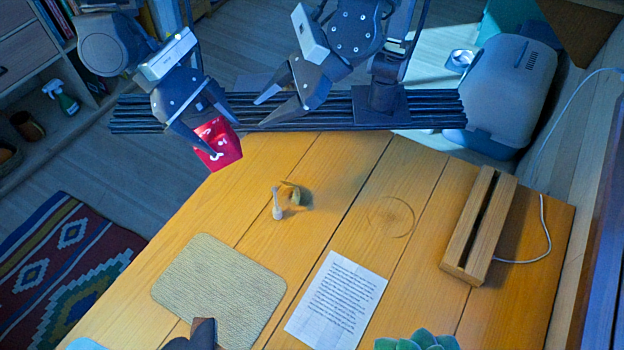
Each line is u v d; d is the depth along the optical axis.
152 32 2.121
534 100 1.570
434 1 2.614
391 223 0.825
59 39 1.669
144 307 0.732
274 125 0.957
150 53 0.563
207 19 2.537
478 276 0.719
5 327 1.434
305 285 0.751
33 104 1.985
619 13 1.169
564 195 0.962
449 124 0.966
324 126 0.969
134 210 1.717
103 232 1.650
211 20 2.529
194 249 0.795
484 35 2.260
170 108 0.570
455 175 0.893
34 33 1.543
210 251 0.792
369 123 0.941
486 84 1.619
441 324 0.706
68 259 1.585
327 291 0.743
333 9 2.579
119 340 0.699
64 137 1.854
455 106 0.977
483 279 0.716
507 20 2.134
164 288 0.749
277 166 0.917
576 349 0.498
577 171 0.951
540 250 0.785
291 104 0.563
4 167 1.690
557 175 1.103
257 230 0.821
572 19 1.281
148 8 2.007
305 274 0.764
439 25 2.460
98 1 0.513
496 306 0.722
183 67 0.597
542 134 1.593
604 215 0.605
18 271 1.559
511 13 2.098
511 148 1.740
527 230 0.811
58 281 1.532
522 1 2.027
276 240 0.807
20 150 1.811
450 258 0.740
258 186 0.885
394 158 0.924
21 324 1.440
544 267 0.764
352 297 0.736
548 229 0.811
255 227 0.825
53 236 1.646
